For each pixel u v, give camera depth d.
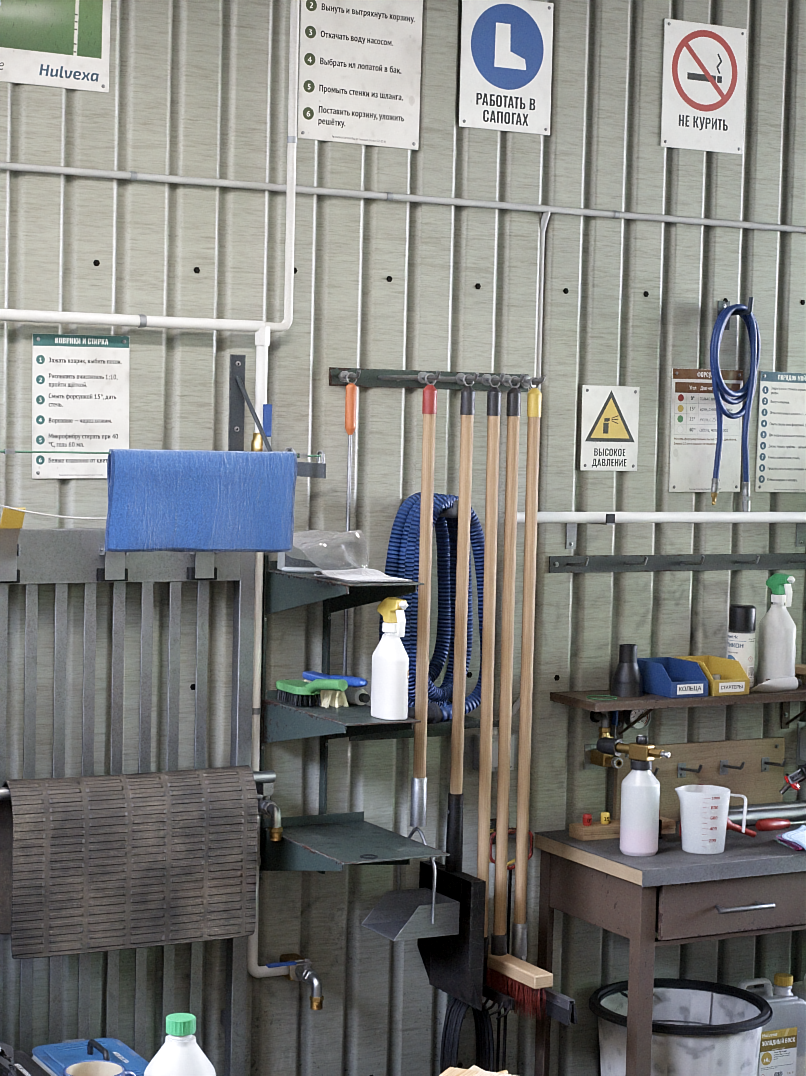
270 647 4.628
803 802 5.263
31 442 4.341
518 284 4.862
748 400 5.087
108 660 4.455
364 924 4.585
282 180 4.569
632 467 5.037
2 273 4.290
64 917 4.181
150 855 4.258
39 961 4.419
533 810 4.978
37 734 4.386
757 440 5.208
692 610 5.166
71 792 4.193
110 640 4.460
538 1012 4.565
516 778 4.944
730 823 4.949
